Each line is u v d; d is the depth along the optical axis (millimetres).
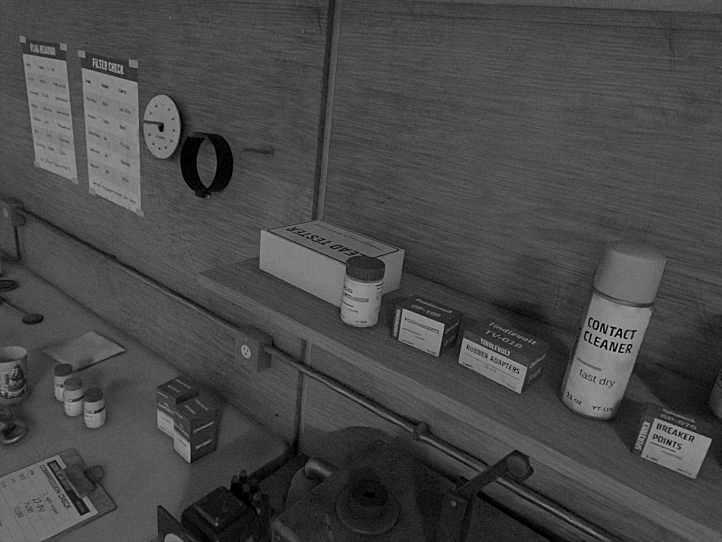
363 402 1097
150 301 1588
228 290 839
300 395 1283
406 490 912
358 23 938
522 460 618
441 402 633
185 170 1254
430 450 1056
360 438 1170
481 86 829
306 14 1002
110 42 1411
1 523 1031
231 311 1354
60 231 1791
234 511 910
